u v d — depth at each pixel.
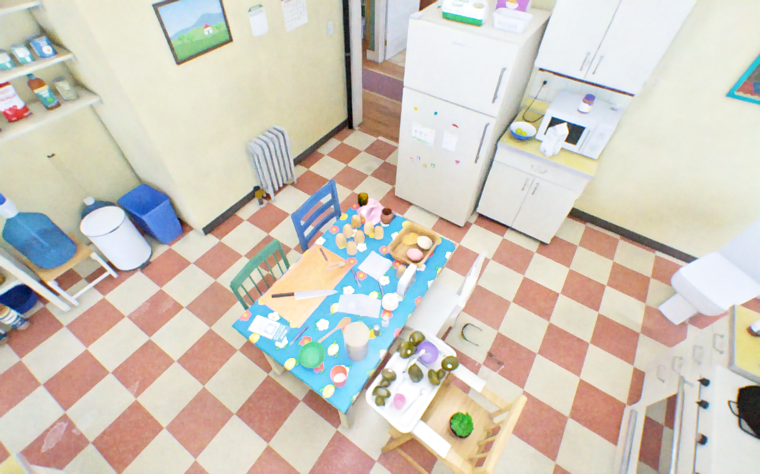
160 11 2.157
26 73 2.131
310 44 3.324
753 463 1.445
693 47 2.260
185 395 2.385
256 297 2.872
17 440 2.201
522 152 2.705
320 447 2.204
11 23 2.195
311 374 1.746
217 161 3.018
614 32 2.175
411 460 1.994
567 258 3.177
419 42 2.422
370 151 4.128
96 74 2.282
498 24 2.303
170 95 2.438
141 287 2.913
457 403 1.866
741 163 2.497
